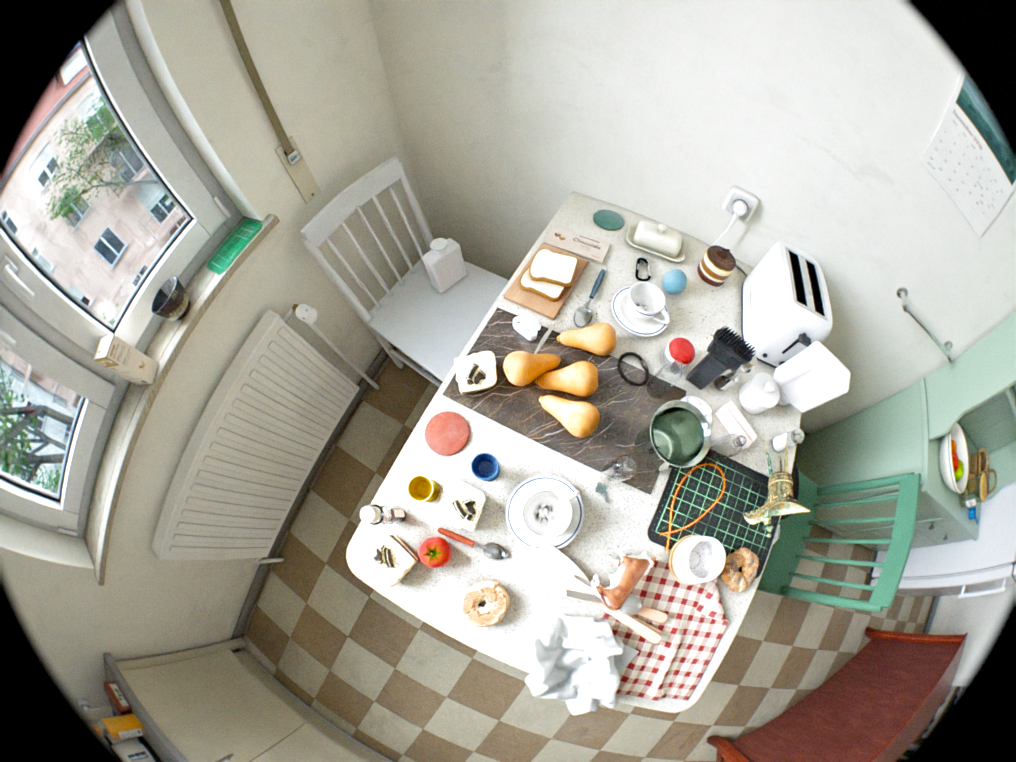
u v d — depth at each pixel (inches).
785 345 22.85
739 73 14.71
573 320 28.29
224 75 12.63
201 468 26.13
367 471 53.30
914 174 9.24
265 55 14.57
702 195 27.69
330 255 38.33
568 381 24.42
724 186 25.30
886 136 9.28
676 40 15.02
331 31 18.07
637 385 25.97
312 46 17.89
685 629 18.40
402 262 53.46
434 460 24.57
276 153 23.43
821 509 36.12
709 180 25.75
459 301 44.00
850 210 17.65
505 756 32.01
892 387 27.41
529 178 37.17
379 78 27.99
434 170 42.30
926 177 8.20
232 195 23.81
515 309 29.38
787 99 13.95
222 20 7.76
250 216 26.74
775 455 23.12
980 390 9.77
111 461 16.55
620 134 26.46
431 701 37.23
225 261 24.39
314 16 15.02
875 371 28.36
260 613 42.01
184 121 13.51
